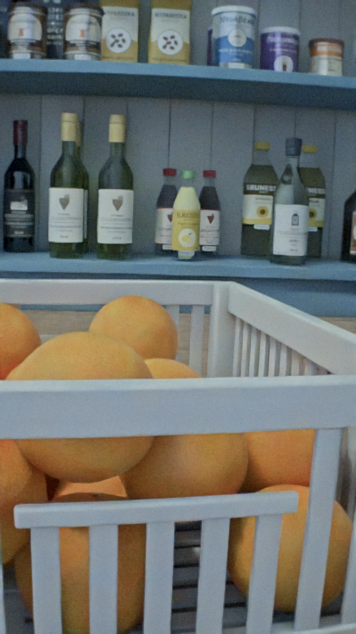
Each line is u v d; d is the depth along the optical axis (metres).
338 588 0.319
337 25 1.522
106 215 1.327
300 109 1.554
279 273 1.338
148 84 1.347
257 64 1.526
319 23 1.518
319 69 1.427
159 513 0.274
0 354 0.496
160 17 1.384
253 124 1.553
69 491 0.371
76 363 0.278
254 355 0.559
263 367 0.537
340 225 1.615
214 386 0.268
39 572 0.270
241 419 0.273
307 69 1.537
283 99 1.462
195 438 0.315
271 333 0.500
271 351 0.518
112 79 1.300
